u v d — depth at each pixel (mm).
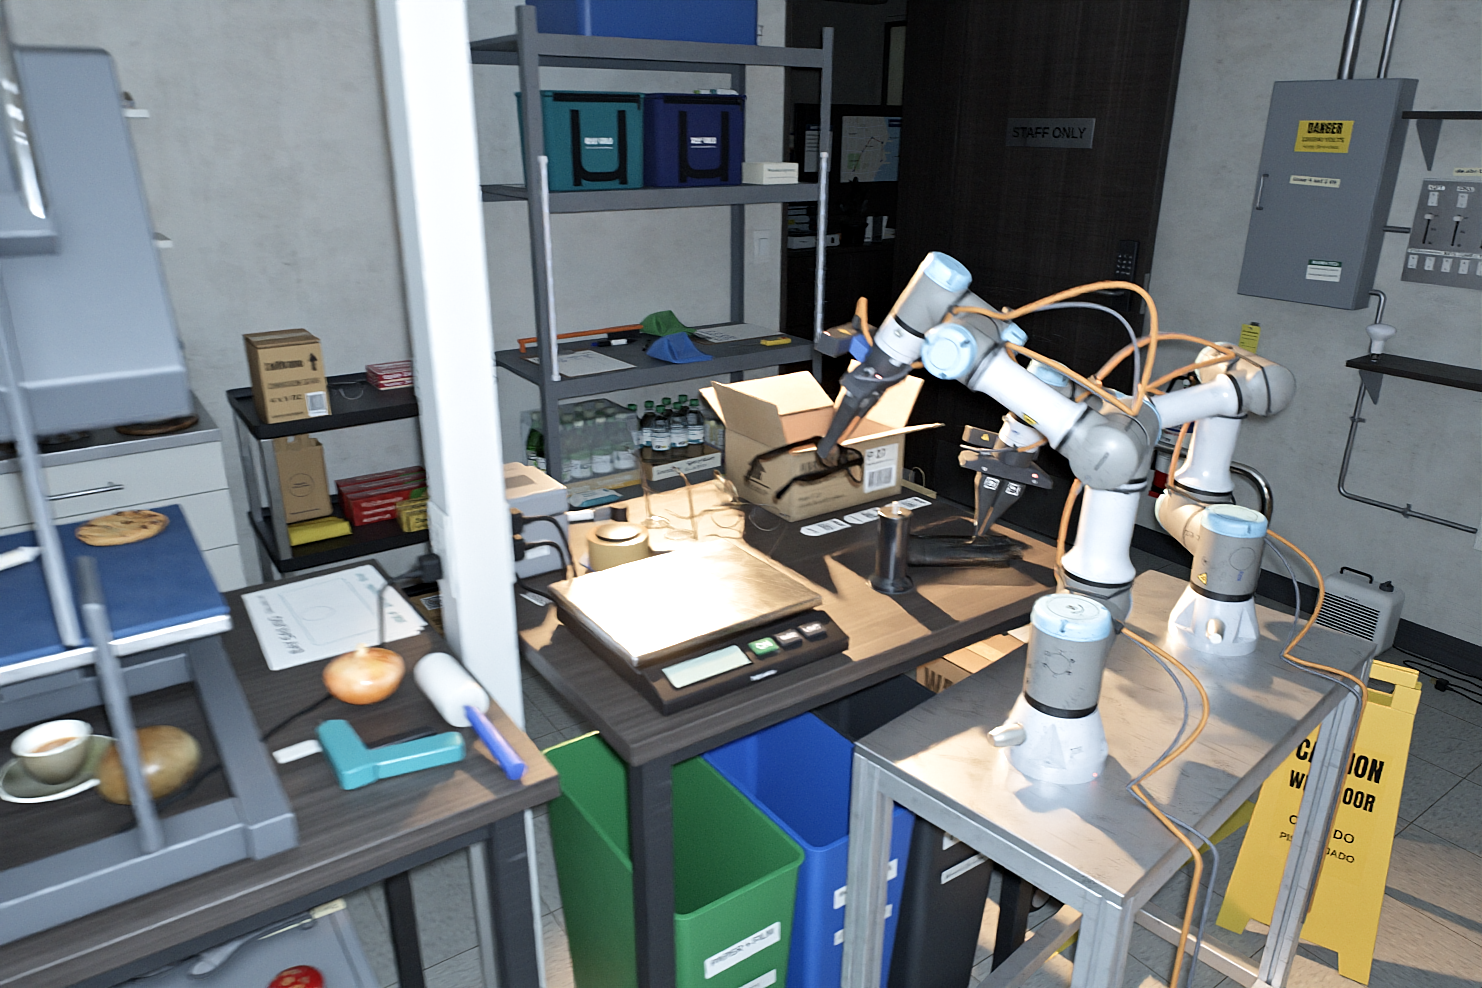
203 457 2318
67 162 915
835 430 1394
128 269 925
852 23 8337
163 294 937
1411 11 2809
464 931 2042
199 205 2534
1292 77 3107
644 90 3139
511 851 1110
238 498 2797
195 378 2645
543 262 2603
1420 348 2962
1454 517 2975
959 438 4276
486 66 2841
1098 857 1074
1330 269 3022
